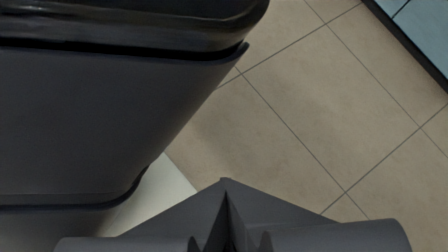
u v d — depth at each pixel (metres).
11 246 0.423
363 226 0.122
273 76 1.834
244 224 0.150
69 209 0.408
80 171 0.376
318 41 1.968
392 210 1.777
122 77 0.318
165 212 0.161
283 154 1.722
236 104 1.738
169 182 0.603
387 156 1.861
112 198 0.416
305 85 1.865
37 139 0.342
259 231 0.145
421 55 2.085
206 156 1.626
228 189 0.177
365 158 1.825
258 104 1.767
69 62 0.301
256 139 1.710
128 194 0.428
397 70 2.045
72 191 0.391
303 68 1.893
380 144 1.872
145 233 0.147
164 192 0.596
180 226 0.151
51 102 0.321
